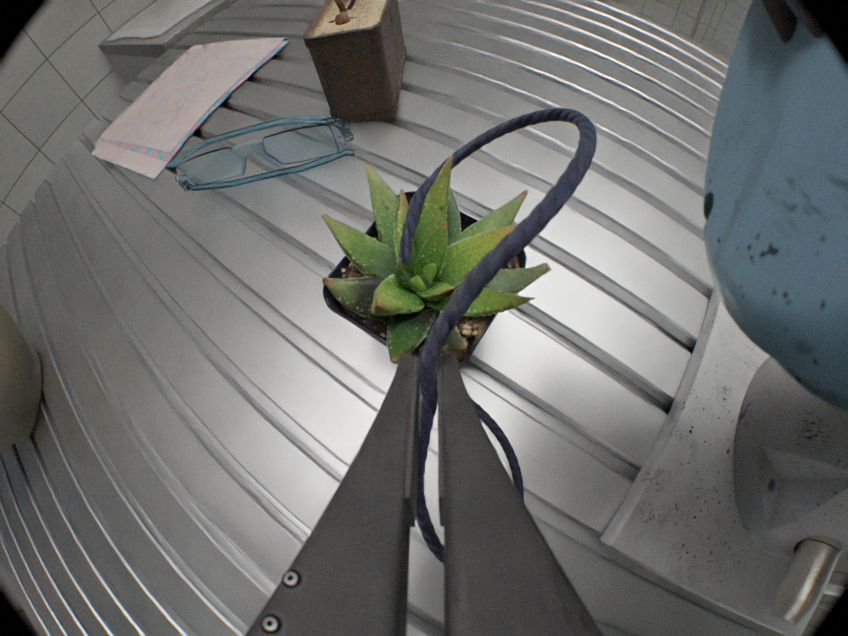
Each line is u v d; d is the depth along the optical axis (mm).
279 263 211
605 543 138
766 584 108
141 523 165
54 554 154
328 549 54
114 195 261
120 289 222
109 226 264
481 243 129
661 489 140
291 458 174
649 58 262
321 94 267
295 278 207
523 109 238
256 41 312
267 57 298
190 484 172
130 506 170
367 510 61
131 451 180
